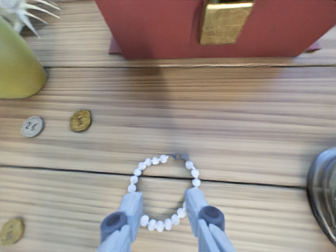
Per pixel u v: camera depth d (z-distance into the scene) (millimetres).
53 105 143
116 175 117
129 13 102
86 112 133
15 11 160
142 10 99
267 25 105
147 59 152
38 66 138
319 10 93
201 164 112
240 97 128
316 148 109
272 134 115
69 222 107
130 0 93
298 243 92
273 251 92
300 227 94
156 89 138
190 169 112
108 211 107
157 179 112
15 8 160
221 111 125
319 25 103
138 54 143
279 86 128
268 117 120
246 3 76
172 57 145
